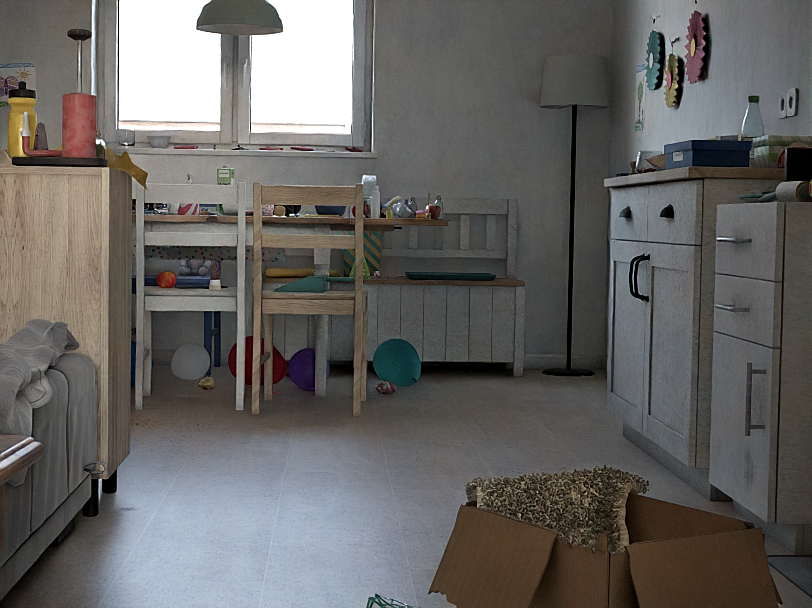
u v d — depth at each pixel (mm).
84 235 3570
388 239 7370
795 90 4418
